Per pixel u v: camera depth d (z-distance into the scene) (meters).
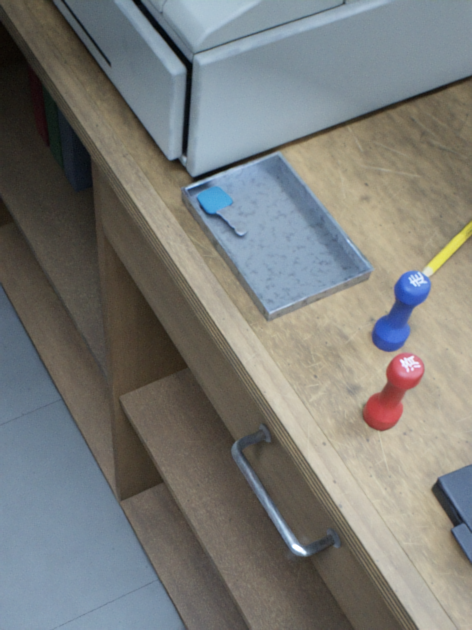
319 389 0.502
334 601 0.940
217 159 0.564
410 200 0.568
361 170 0.580
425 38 0.553
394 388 0.449
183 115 0.531
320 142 0.593
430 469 0.478
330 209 0.565
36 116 1.235
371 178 0.577
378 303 0.530
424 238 0.553
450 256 0.546
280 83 0.527
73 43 0.643
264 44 0.492
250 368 0.509
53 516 1.469
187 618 1.305
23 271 1.610
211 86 0.502
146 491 1.402
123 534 1.452
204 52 0.486
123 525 1.460
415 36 0.547
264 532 0.978
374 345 0.516
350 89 0.564
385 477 0.476
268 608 0.937
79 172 1.180
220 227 0.557
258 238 0.553
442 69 0.591
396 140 0.593
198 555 1.351
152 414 1.049
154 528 1.372
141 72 0.539
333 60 0.531
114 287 0.849
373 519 0.465
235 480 1.008
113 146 0.593
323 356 0.512
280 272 0.540
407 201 0.567
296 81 0.533
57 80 0.625
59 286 1.140
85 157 1.160
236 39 0.489
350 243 0.536
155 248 0.572
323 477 0.476
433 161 0.584
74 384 1.496
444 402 0.497
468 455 0.481
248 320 0.525
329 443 0.486
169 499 1.395
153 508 1.388
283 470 0.586
